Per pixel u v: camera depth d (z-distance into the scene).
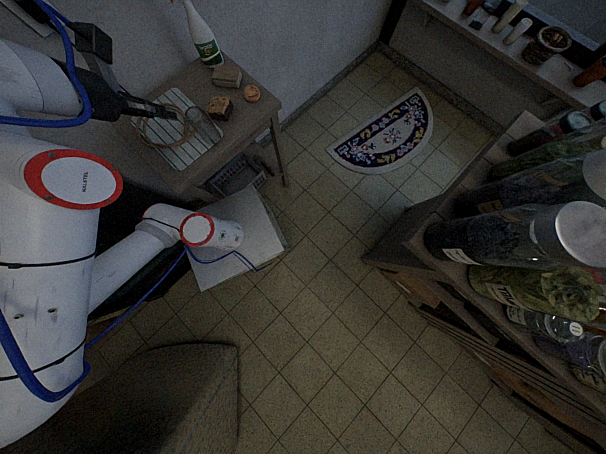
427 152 1.345
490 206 0.384
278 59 0.907
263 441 1.001
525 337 0.416
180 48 0.596
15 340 0.168
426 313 0.977
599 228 0.226
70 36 0.431
